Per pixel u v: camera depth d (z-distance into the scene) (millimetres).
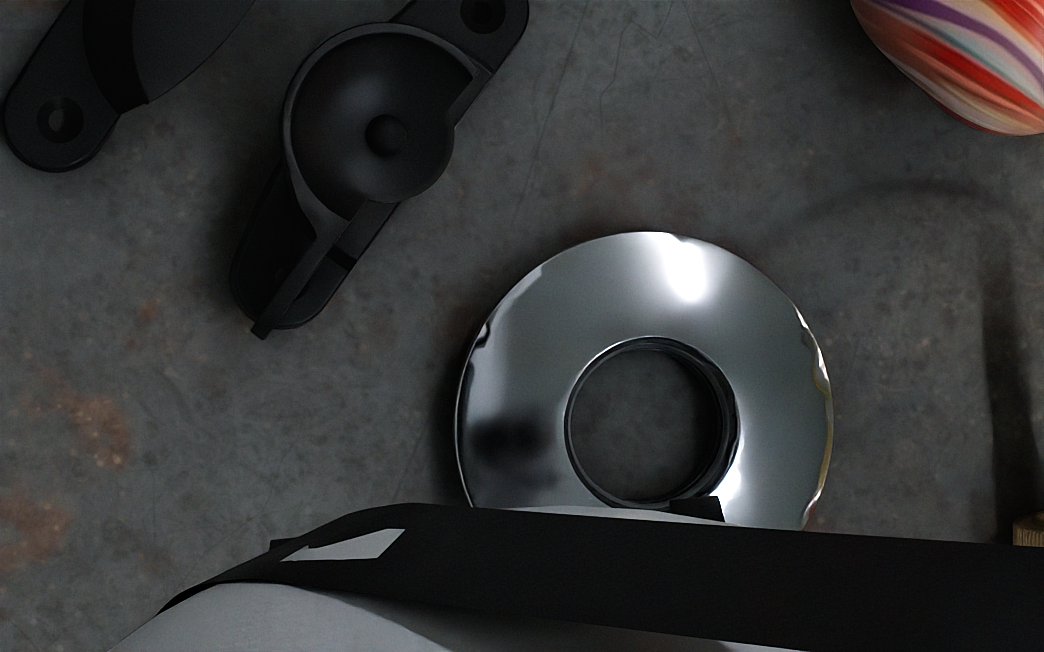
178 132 357
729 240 375
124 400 356
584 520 138
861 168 379
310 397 362
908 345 381
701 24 373
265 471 360
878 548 119
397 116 350
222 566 359
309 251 336
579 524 138
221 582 149
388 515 152
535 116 368
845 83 378
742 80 375
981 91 347
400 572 138
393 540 145
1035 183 385
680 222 373
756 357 365
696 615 116
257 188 360
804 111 377
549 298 359
